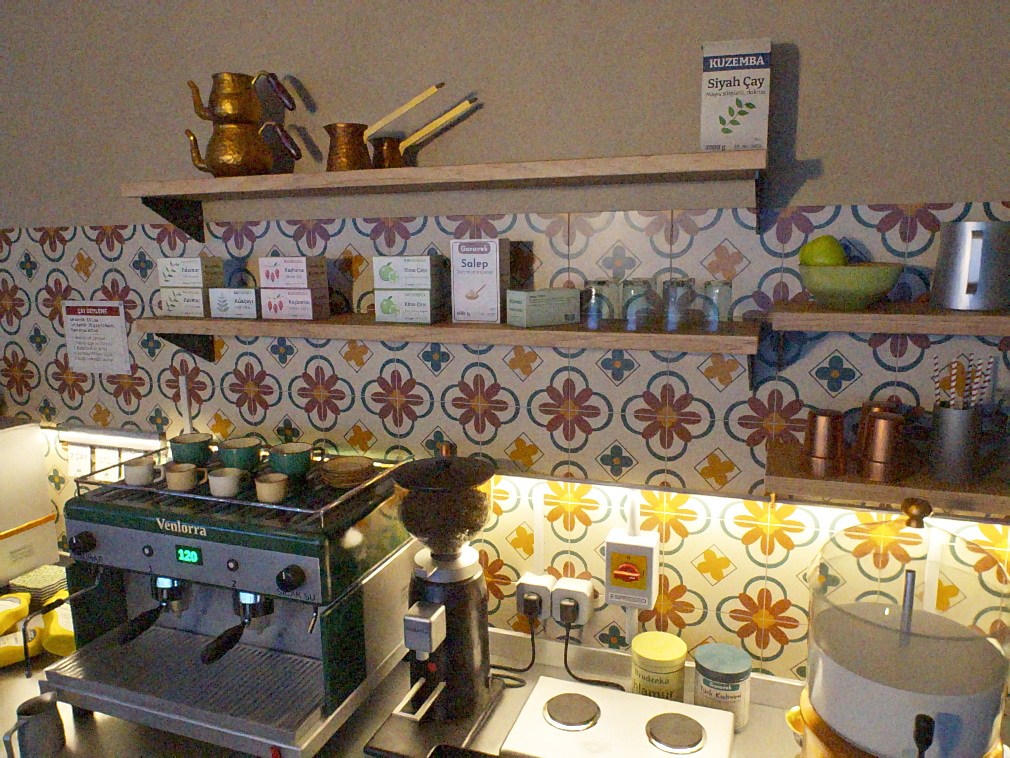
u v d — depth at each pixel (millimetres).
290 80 1655
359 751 1404
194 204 1771
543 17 1443
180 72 1751
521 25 1460
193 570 1407
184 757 1394
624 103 1420
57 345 2043
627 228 1458
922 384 1329
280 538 1325
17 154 1973
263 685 1408
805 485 1219
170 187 1548
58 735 1405
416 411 1693
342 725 1481
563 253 1510
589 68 1431
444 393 1660
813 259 1225
